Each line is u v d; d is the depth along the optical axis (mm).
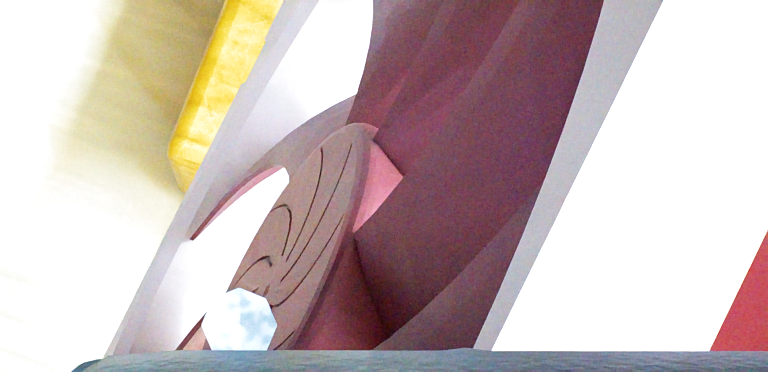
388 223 138
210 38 374
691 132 101
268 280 158
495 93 130
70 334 388
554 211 100
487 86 131
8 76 403
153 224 395
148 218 395
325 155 160
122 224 395
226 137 211
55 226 394
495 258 112
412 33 166
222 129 212
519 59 129
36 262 392
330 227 147
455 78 146
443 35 149
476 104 132
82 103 401
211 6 408
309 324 140
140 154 399
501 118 129
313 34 206
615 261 100
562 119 125
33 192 396
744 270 102
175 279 211
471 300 113
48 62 404
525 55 129
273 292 154
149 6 408
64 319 389
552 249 99
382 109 161
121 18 407
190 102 367
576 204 99
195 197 211
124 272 392
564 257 99
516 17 131
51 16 406
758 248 102
